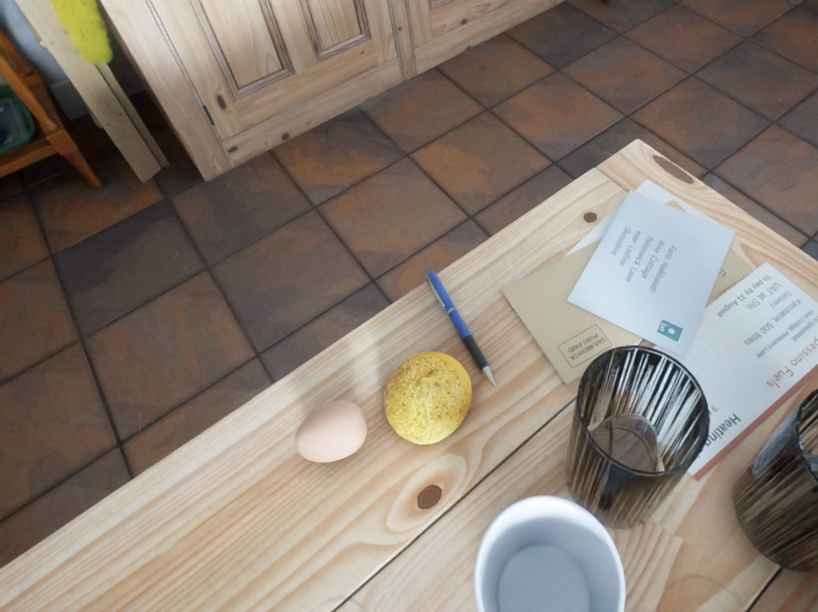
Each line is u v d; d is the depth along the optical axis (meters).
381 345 0.551
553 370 0.528
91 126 1.927
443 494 0.464
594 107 1.891
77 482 1.195
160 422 1.270
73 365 1.367
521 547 0.422
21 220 1.669
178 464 0.487
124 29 1.360
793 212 1.578
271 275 1.511
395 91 1.985
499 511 0.454
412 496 0.464
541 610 0.406
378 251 1.548
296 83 1.743
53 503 1.170
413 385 0.487
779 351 0.531
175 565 0.439
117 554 0.445
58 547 0.450
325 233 1.594
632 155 0.701
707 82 1.950
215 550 0.444
